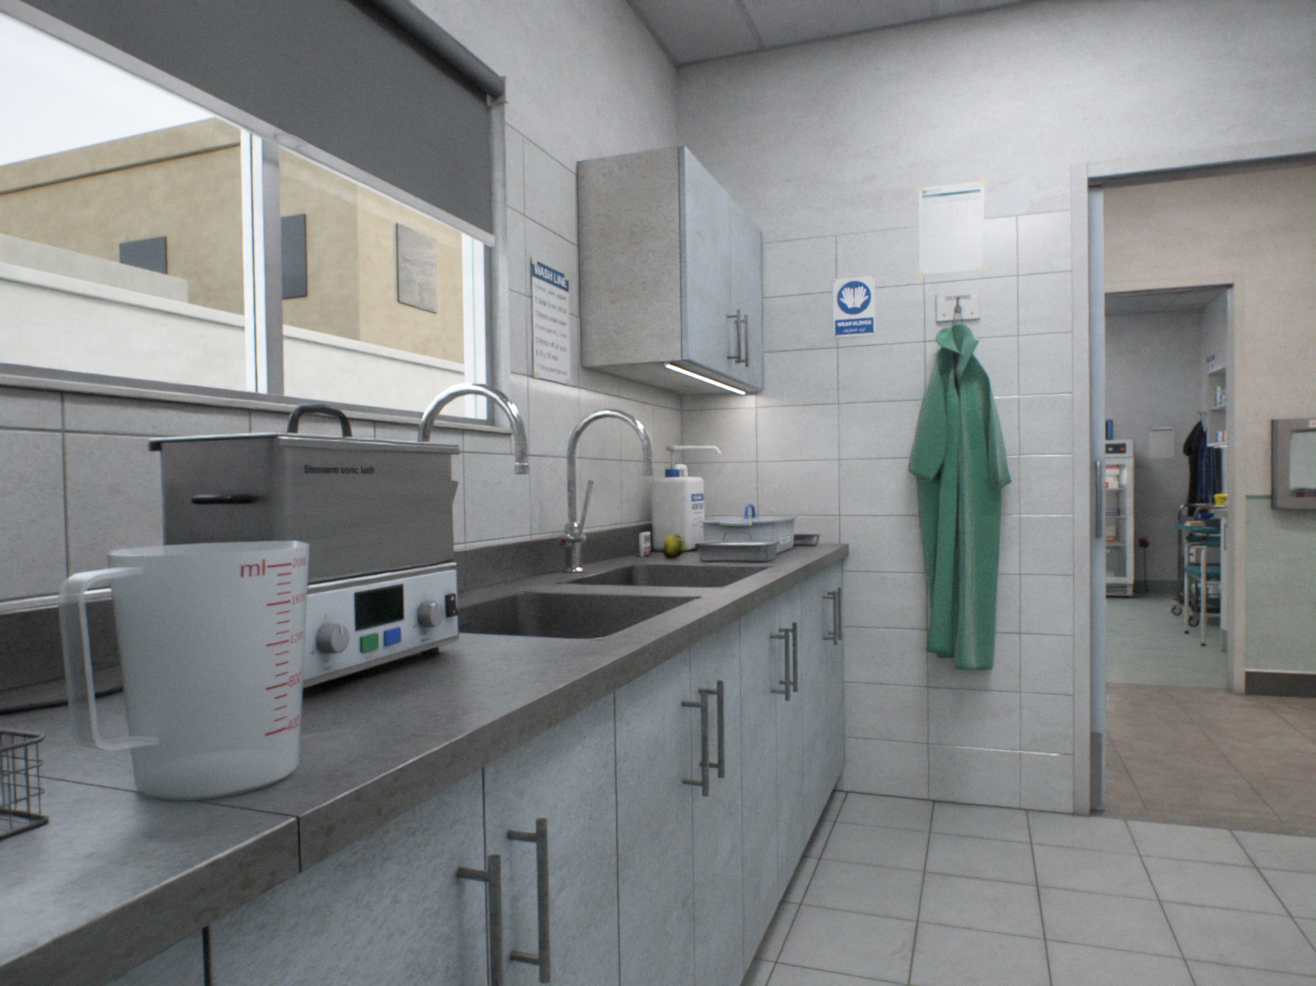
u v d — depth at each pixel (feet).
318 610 3.072
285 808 2.001
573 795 3.427
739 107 10.549
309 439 3.037
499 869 2.617
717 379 9.323
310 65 4.967
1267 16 8.657
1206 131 8.876
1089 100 9.240
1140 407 27.698
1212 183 14.479
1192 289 14.716
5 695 3.158
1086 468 9.334
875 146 10.016
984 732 9.803
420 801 2.379
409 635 3.565
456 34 6.221
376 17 5.546
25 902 1.546
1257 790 10.090
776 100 10.392
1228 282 14.419
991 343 9.655
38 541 3.420
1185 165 8.924
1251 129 8.739
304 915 2.054
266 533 2.947
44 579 3.441
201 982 1.776
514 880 2.987
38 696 3.137
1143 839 8.804
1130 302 25.797
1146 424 27.654
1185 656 17.707
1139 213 14.869
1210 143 8.868
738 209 9.465
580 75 8.183
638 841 4.076
